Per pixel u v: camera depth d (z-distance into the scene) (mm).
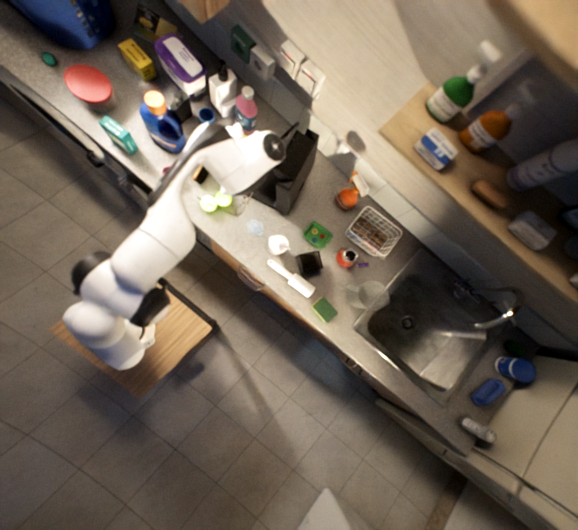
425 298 1597
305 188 1389
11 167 2016
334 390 2212
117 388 1961
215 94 1270
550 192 889
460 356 1491
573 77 524
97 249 2040
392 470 2219
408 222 1412
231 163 740
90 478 1888
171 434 1985
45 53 1242
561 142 802
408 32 825
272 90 1318
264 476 2057
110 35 1312
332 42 981
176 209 690
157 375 1308
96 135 1250
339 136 1287
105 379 1955
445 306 1534
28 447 1859
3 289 1923
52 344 1928
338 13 908
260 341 2158
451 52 796
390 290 1401
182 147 1279
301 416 2148
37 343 1916
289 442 2112
